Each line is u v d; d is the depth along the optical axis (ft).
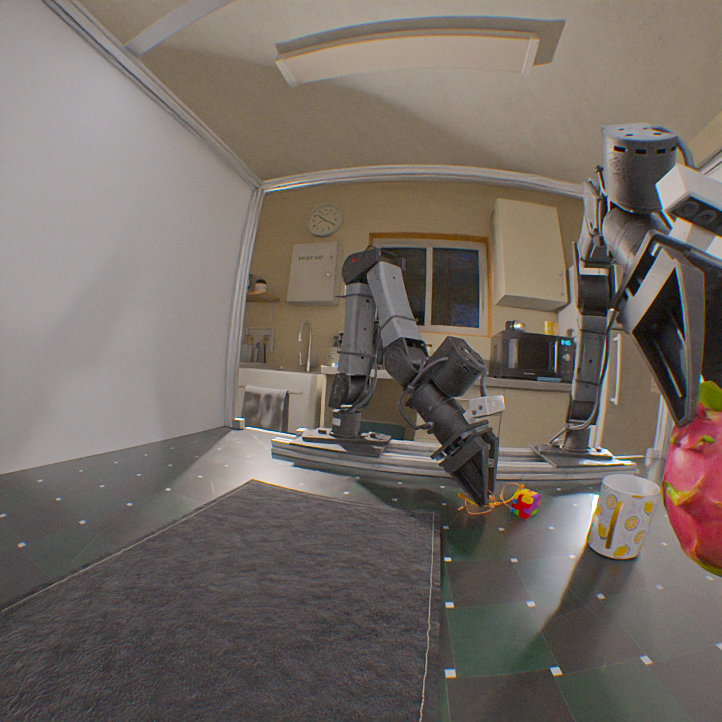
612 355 3.620
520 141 4.402
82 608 0.361
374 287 1.882
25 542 0.461
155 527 0.847
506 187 6.267
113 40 0.711
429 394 1.485
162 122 1.373
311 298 6.940
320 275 6.899
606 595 0.515
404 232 6.937
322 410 5.333
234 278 2.721
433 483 1.693
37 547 0.471
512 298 5.592
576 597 0.551
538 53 2.252
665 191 0.322
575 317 4.897
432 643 0.484
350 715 0.292
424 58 2.756
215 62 2.855
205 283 2.319
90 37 0.622
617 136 0.387
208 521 0.981
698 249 0.345
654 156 0.342
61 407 1.099
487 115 3.942
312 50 2.736
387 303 1.775
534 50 2.107
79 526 0.662
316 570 0.795
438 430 1.428
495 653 0.429
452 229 6.647
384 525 1.139
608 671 0.284
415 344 1.807
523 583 0.685
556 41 1.957
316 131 5.079
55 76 0.594
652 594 0.444
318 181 2.624
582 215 5.727
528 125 3.864
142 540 0.725
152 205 1.569
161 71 2.743
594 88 2.438
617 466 1.488
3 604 0.257
